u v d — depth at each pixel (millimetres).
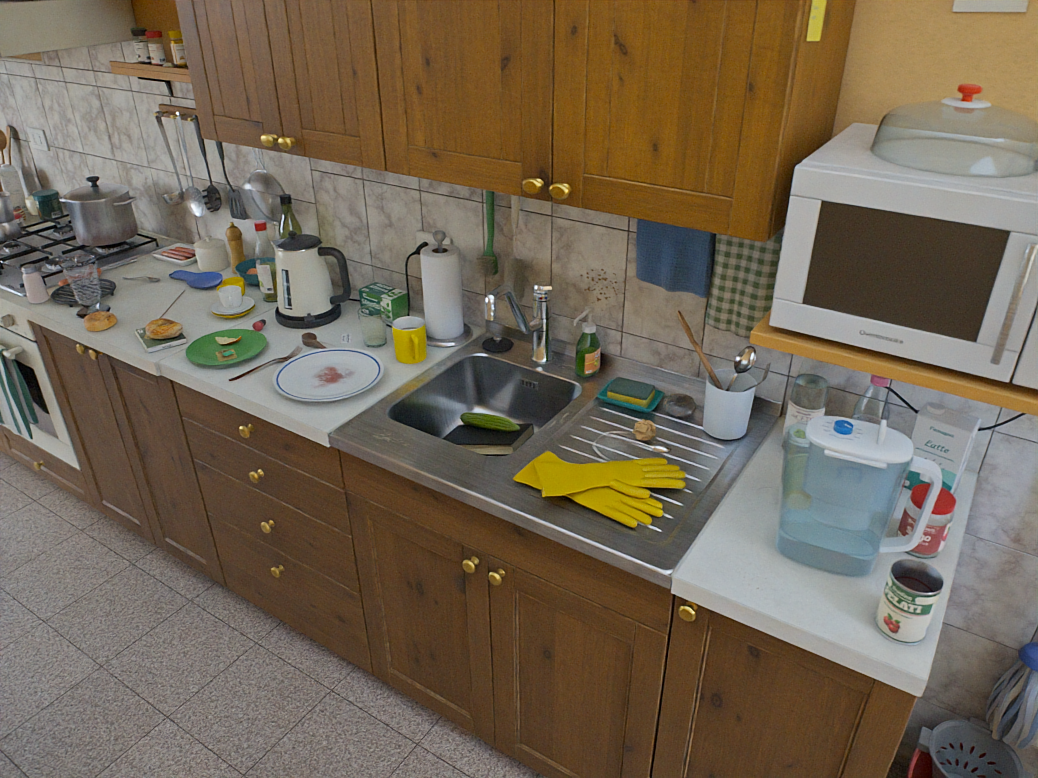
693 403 1735
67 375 2378
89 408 2392
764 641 1288
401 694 2172
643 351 1863
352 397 1811
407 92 1502
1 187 3062
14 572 2587
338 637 2119
